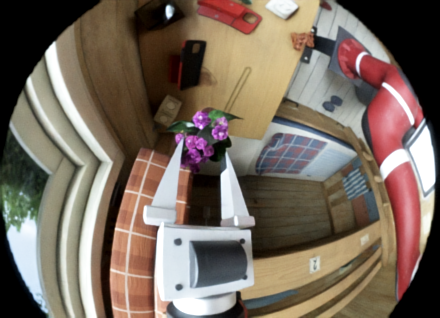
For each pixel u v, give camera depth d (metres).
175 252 0.089
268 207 1.446
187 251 0.093
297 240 1.288
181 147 0.155
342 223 1.437
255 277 0.333
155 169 0.257
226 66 0.277
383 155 0.126
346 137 0.883
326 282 1.016
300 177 1.528
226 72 0.295
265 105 0.393
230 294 0.088
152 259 0.190
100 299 0.103
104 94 0.162
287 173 1.412
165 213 0.106
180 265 0.086
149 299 0.150
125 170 0.311
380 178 0.594
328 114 1.021
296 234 1.325
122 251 0.162
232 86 0.338
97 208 0.162
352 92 0.650
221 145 0.200
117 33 0.087
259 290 0.312
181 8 0.099
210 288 0.086
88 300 0.078
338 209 1.545
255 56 0.240
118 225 0.177
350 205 1.616
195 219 1.299
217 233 0.113
